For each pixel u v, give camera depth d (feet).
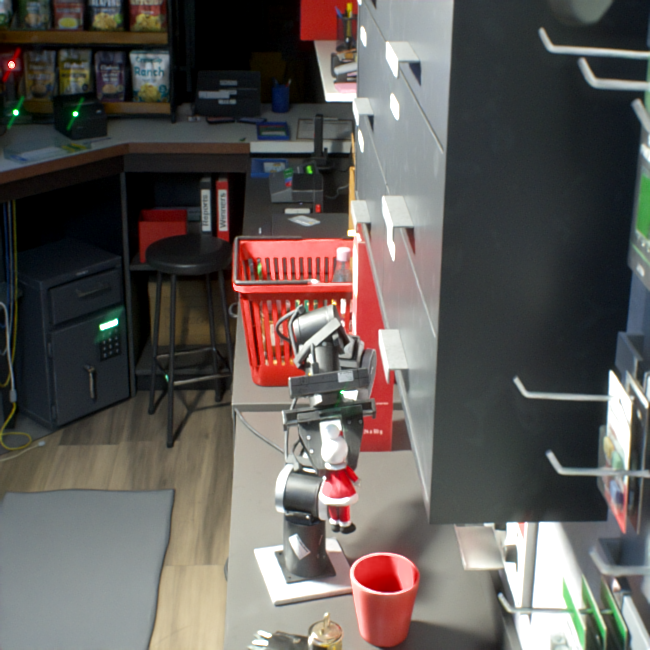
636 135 3.675
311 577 6.326
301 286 8.167
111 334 14.782
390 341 5.006
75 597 11.449
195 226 16.025
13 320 14.547
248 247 9.004
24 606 11.303
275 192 12.622
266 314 8.287
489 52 3.561
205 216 14.876
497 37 3.548
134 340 15.412
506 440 4.004
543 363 3.916
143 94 15.163
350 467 5.818
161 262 13.669
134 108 15.092
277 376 8.516
